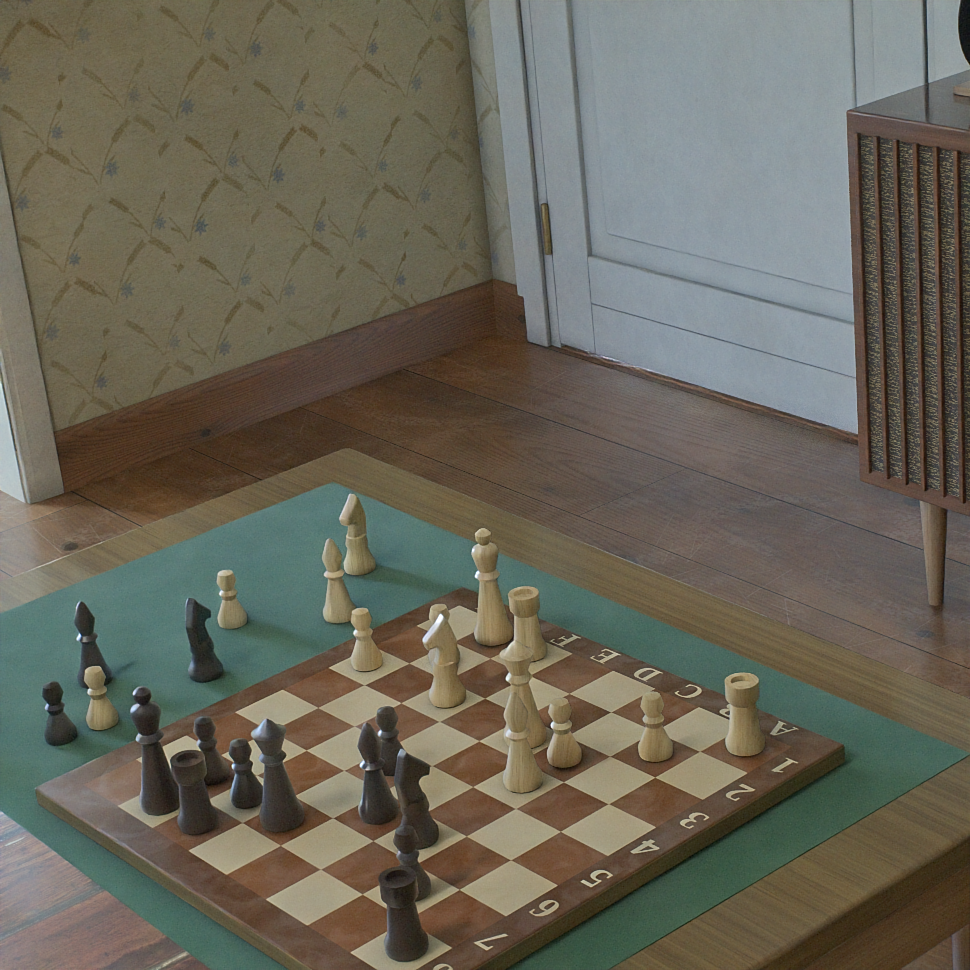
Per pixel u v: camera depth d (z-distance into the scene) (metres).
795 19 3.667
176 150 4.000
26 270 3.869
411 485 1.967
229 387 4.182
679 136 3.978
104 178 3.921
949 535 3.486
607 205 4.196
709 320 4.065
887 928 1.424
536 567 1.788
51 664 1.713
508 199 4.400
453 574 1.790
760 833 1.399
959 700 1.527
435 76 4.326
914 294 3.026
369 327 4.365
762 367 3.994
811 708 1.536
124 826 1.456
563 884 1.344
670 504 3.699
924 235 2.978
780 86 3.743
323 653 1.655
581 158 4.211
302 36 4.110
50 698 1.582
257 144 4.106
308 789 1.477
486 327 4.546
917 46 3.474
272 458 4.060
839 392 3.860
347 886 1.365
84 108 3.862
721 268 4.015
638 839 1.382
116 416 4.048
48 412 3.946
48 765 1.568
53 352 3.943
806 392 3.925
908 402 3.101
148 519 3.858
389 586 1.781
